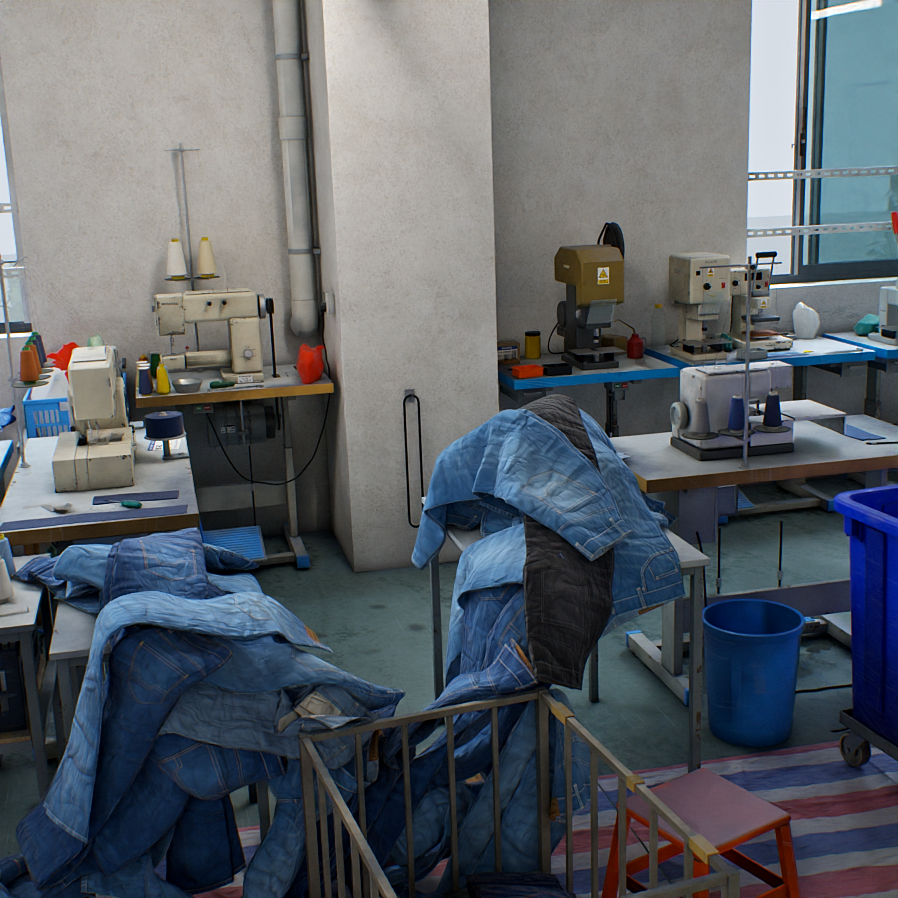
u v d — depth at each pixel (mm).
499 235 5710
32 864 2546
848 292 6208
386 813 2722
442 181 4937
